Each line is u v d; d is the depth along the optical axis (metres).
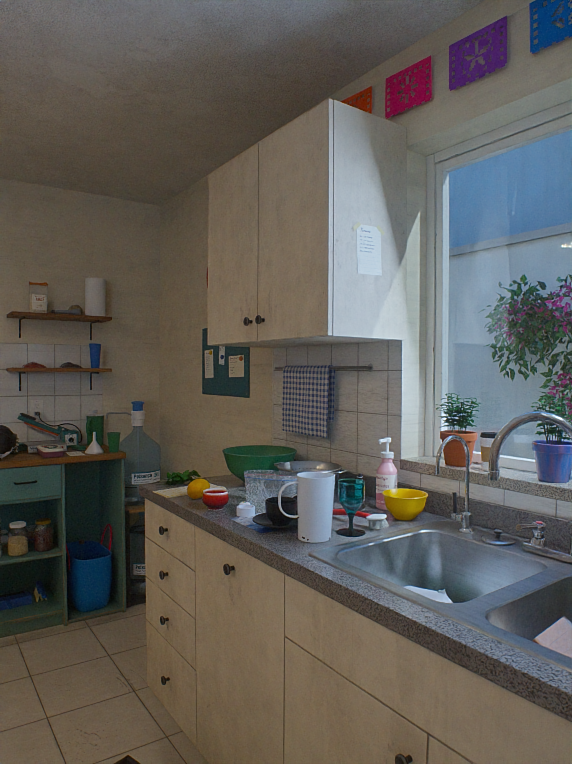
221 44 1.735
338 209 1.591
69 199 3.165
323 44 1.734
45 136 2.422
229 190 2.057
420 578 1.456
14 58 1.790
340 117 1.589
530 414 1.196
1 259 2.964
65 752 1.829
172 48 1.755
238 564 1.483
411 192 1.791
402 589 1.066
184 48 1.756
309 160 1.645
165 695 1.939
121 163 2.763
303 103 2.136
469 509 1.546
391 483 1.697
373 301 1.679
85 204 3.219
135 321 3.417
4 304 2.980
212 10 1.562
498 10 1.462
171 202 3.342
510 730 0.801
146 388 3.468
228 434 2.759
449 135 1.661
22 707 2.079
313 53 1.786
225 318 2.089
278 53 1.788
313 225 1.632
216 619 1.596
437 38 1.641
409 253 1.790
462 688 0.875
